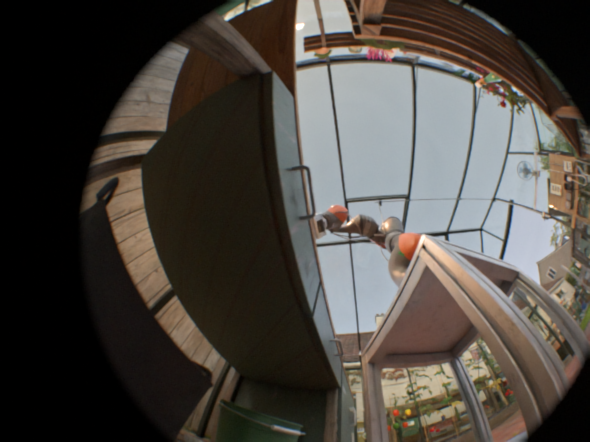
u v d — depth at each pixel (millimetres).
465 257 261
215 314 373
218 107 180
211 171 230
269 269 305
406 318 314
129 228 376
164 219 260
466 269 172
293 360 440
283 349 414
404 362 402
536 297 200
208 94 256
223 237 280
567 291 2745
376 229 1034
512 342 73
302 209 375
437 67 745
